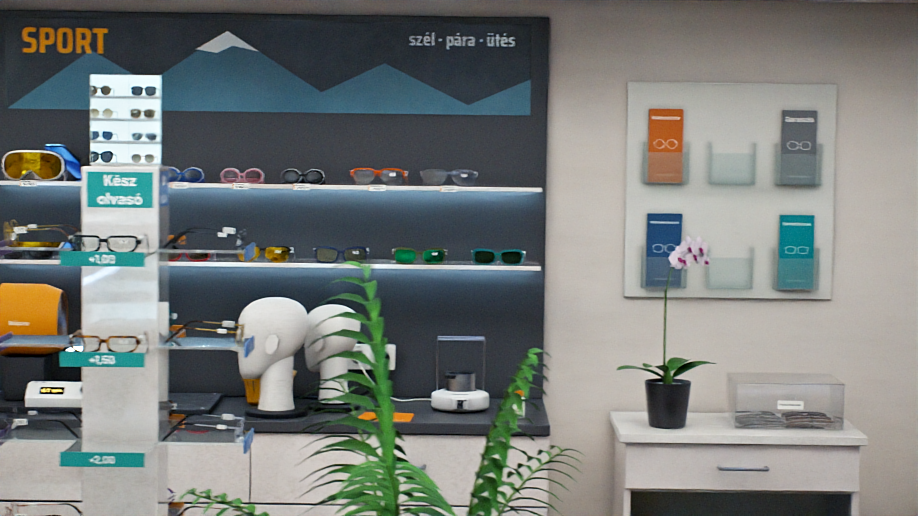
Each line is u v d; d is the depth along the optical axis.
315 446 5.666
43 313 5.810
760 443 5.743
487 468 3.436
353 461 5.669
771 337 6.148
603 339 6.149
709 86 6.081
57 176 5.950
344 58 6.066
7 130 6.083
